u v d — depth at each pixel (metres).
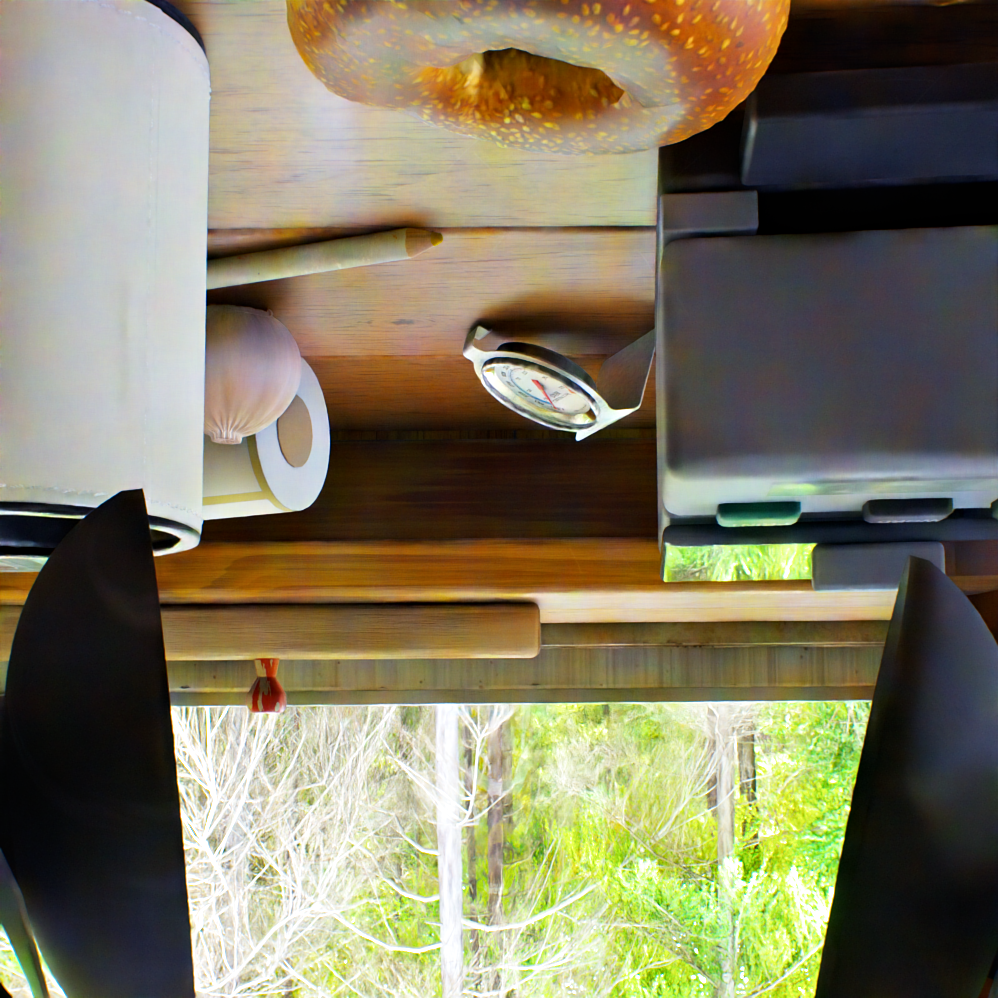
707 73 0.272
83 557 0.106
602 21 0.253
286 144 0.388
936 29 0.327
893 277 0.349
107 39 0.296
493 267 0.493
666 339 0.355
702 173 0.357
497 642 0.727
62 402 0.283
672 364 0.353
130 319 0.294
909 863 0.099
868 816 0.099
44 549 0.350
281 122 0.374
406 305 0.536
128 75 0.298
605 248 0.474
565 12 0.251
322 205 0.433
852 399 0.347
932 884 0.099
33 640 0.105
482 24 0.258
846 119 0.316
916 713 0.101
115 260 0.293
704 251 0.355
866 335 0.348
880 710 0.135
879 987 0.100
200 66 0.322
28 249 0.283
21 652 0.106
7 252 0.282
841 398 0.347
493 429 0.758
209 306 0.529
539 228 0.459
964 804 0.101
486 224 0.451
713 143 0.357
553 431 0.796
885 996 0.100
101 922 0.099
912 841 0.099
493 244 0.470
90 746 0.098
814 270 0.351
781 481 0.354
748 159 0.338
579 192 0.425
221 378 0.513
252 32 0.326
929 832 0.099
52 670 0.102
